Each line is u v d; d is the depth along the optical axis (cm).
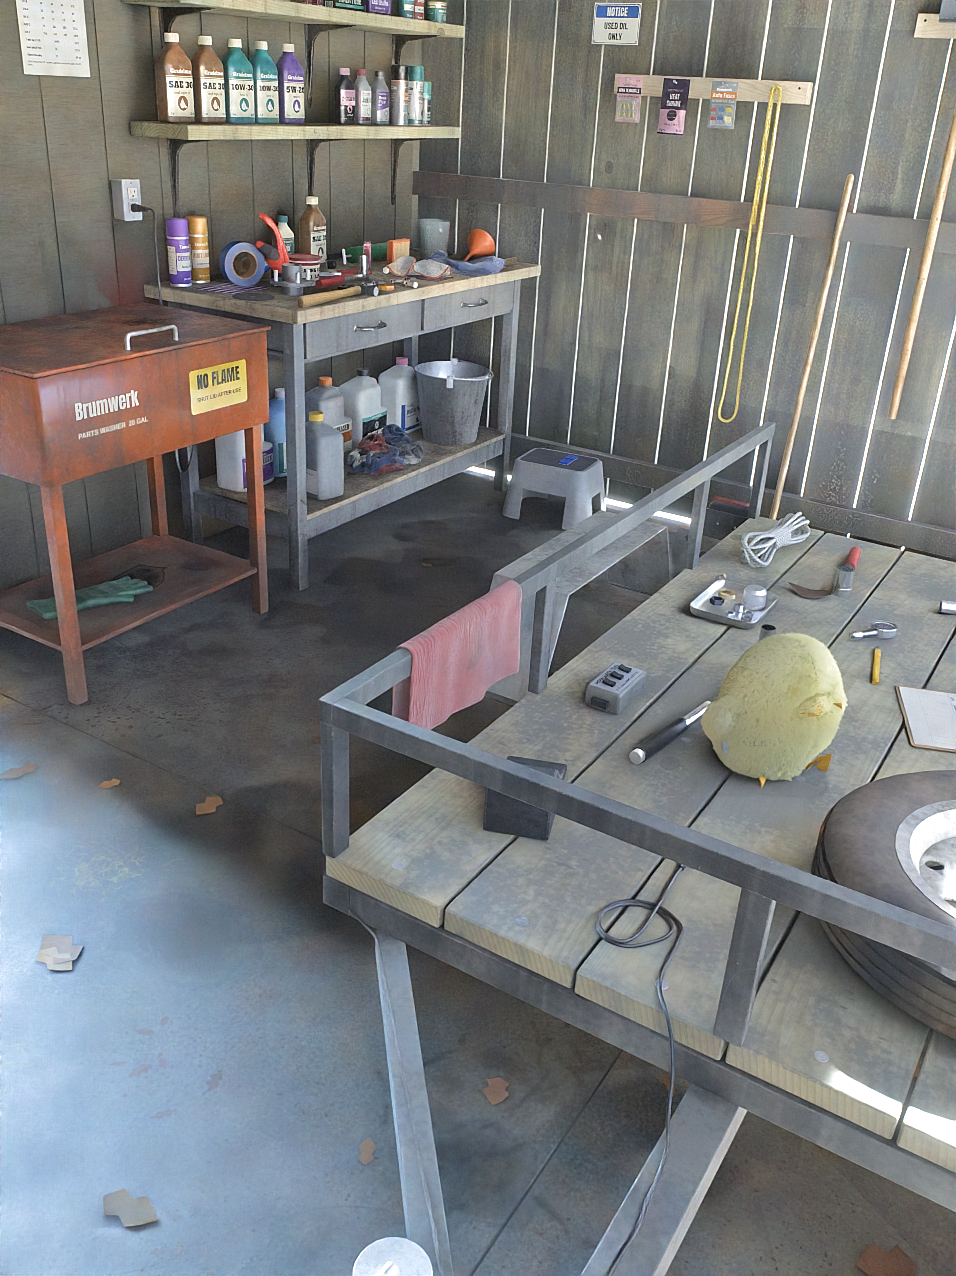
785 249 375.0
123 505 356.8
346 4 359.7
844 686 211.1
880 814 152.1
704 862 121.6
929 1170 120.1
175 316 309.3
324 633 329.6
